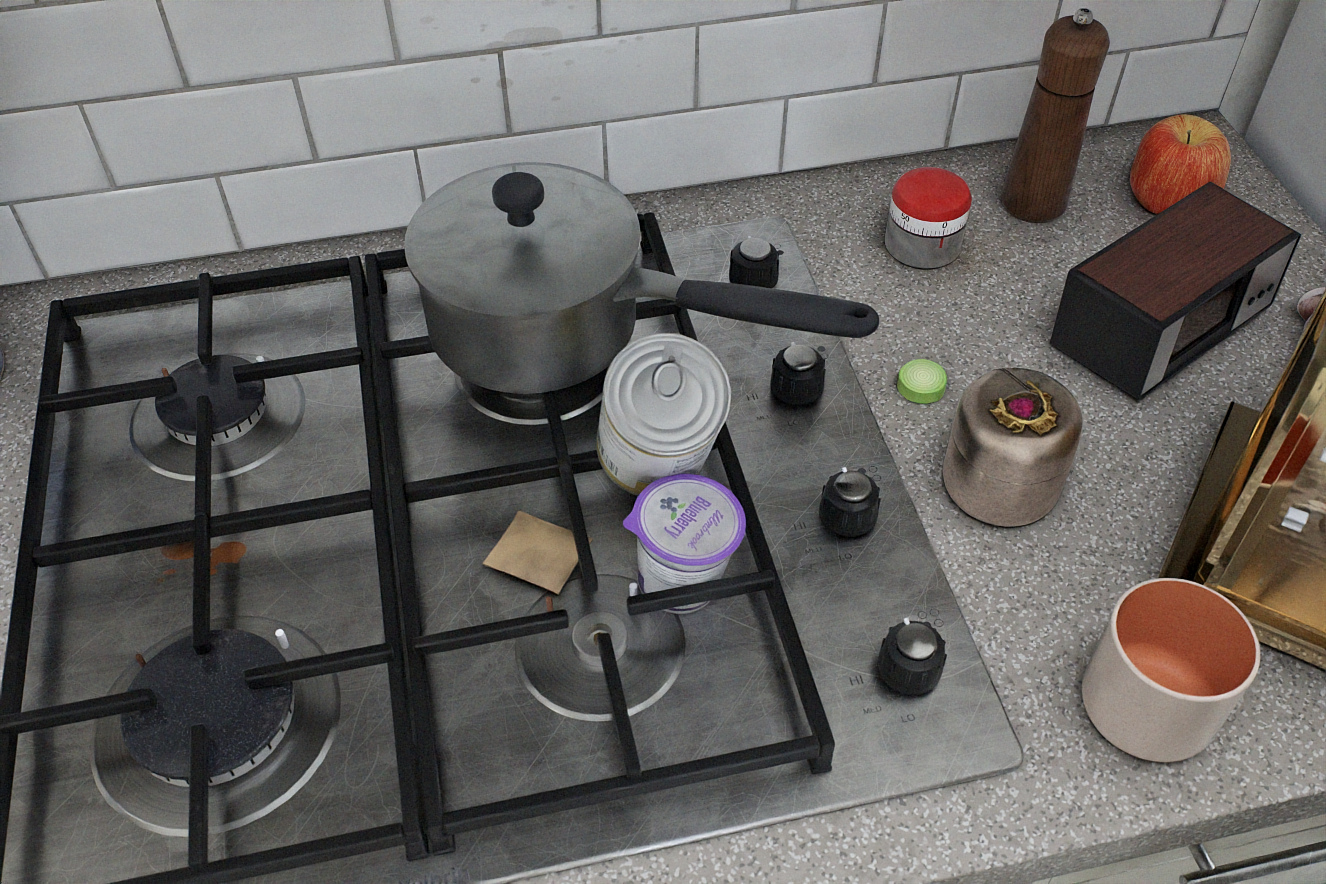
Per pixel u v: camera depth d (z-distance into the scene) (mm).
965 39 1048
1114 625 717
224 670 756
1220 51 1117
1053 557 846
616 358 756
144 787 733
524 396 930
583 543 795
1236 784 740
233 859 674
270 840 715
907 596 819
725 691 775
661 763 744
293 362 899
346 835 682
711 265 1026
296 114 964
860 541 847
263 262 1040
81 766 744
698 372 762
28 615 780
